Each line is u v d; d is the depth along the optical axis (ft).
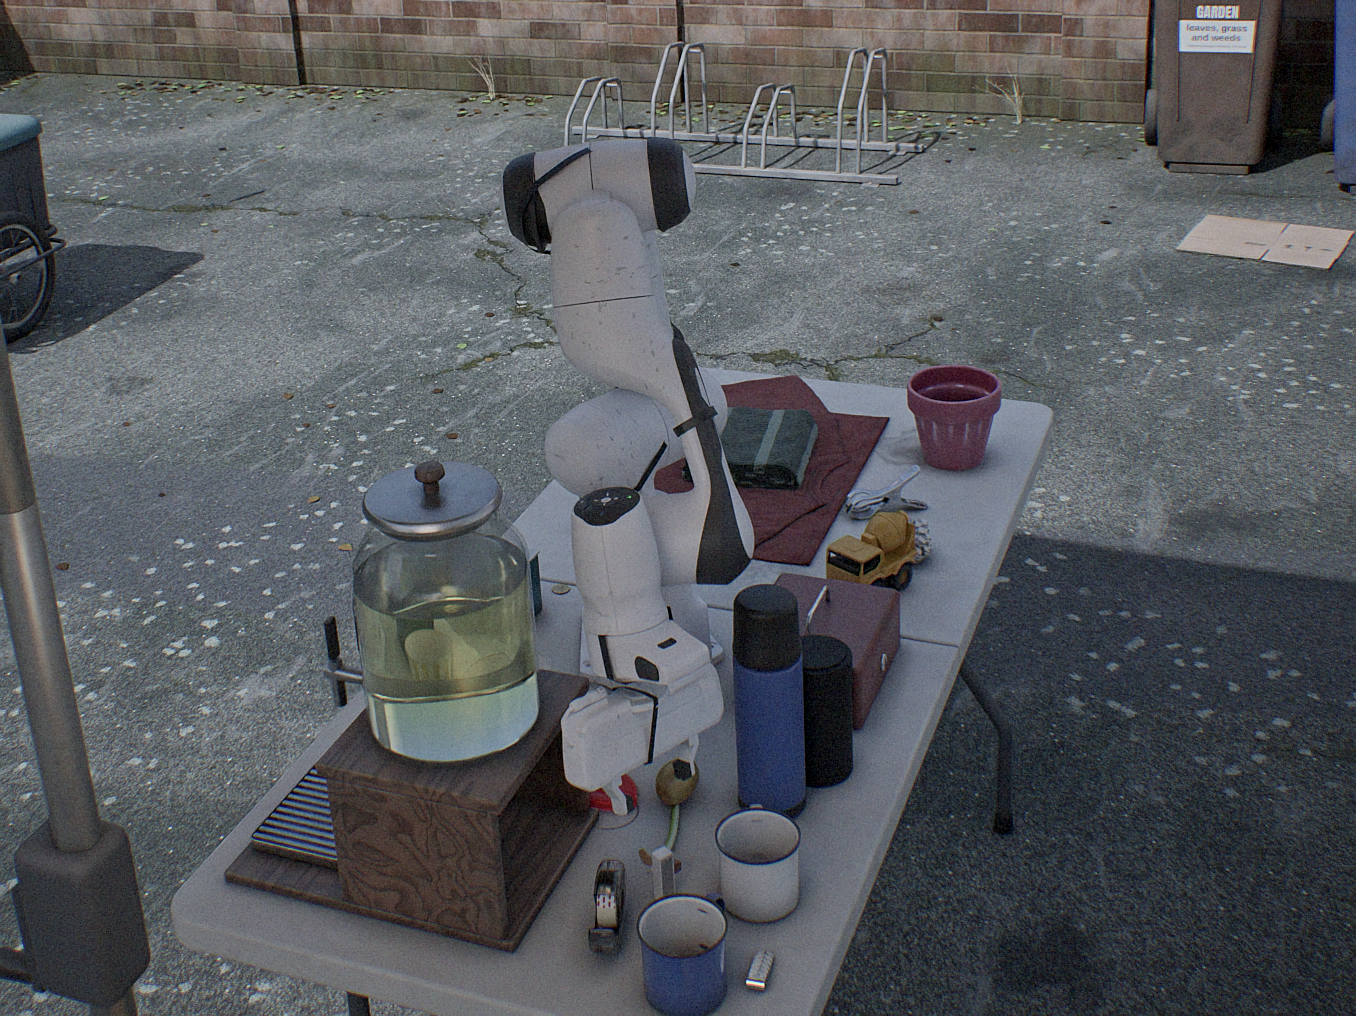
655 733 6.070
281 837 6.531
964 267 18.375
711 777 6.784
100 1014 4.935
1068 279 17.872
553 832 6.470
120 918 4.833
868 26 23.712
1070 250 18.629
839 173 21.244
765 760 6.405
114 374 17.220
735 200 20.896
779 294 18.015
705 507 6.111
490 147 23.639
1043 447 9.273
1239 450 14.207
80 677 12.232
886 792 6.630
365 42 26.854
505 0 25.682
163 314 18.649
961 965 9.141
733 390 10.024
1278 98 21.088
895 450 9.235
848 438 9.367
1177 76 20.242
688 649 5.885
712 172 21.857
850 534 8.449
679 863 6.143
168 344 17.853
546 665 7.121
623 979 5.821
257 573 13.413
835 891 6.146
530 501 14.201
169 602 13.099
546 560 8.411
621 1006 5.710
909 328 16.972
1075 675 11.469
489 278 19.005
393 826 5.968
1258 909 9.376
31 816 10.819
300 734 11.431
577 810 6.563
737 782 6.745
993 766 10.650
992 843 10.004
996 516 8.517
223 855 6.545
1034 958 9.153
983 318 17.080
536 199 6.409
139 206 22.233
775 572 8.168
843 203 20.534
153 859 10.362
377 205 21.628
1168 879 9.635
